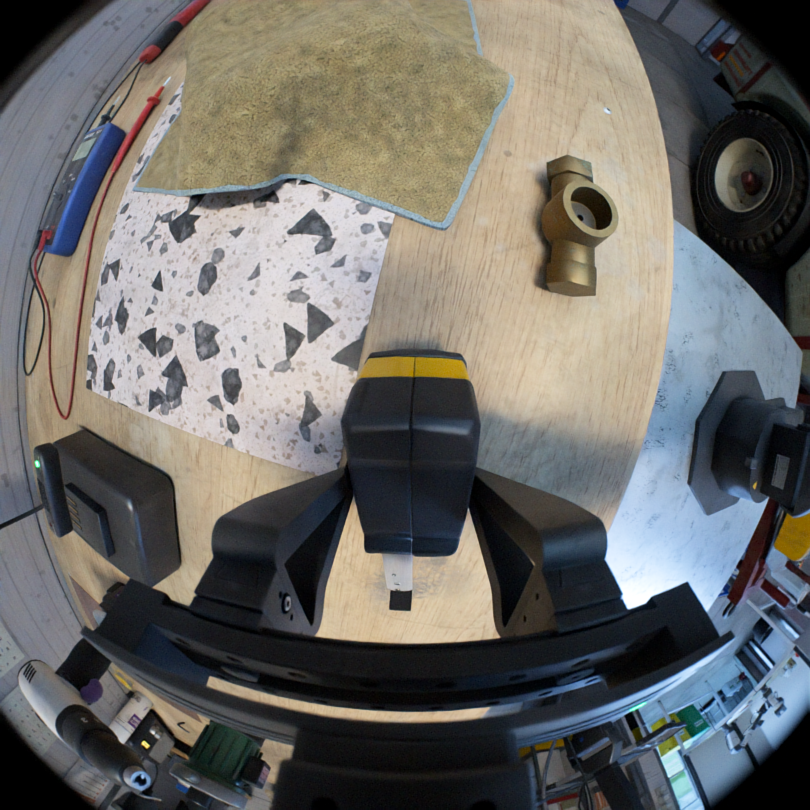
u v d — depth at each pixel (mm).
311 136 136
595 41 112
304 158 148
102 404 199
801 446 134
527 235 158
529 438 175
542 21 114
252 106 101
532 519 74
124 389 193
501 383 172
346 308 171
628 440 169
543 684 53
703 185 718
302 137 134
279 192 163
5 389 182
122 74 139
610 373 165
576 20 106
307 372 178
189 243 172
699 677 1248
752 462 189
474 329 169
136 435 199
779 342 235
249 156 124
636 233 149
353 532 192
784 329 230
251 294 174
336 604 203
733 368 256
